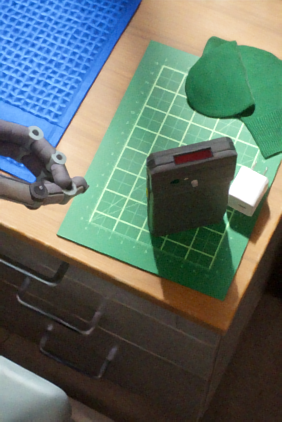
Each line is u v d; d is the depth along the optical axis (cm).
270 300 174.0
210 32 107.6
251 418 166.4
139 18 108.4
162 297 96.6
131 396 168.2
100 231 99.0
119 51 106.9
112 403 167.8
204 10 108.6
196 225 97.9
